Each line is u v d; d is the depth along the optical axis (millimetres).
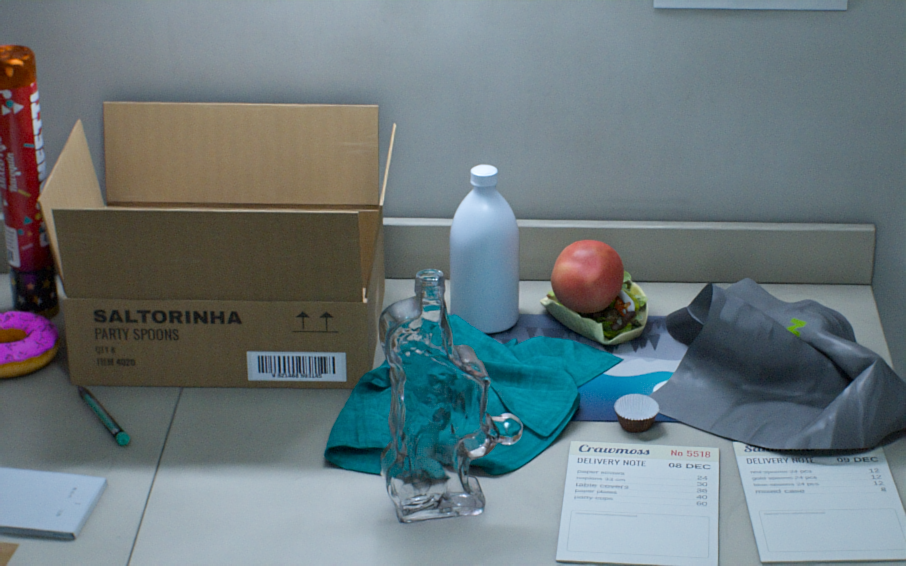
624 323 2366
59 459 2144
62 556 1995
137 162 2413
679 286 2496
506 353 2302
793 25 2386
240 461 2146
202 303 2230
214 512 2064
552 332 2389
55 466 2132
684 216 2488
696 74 2411
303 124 2405
